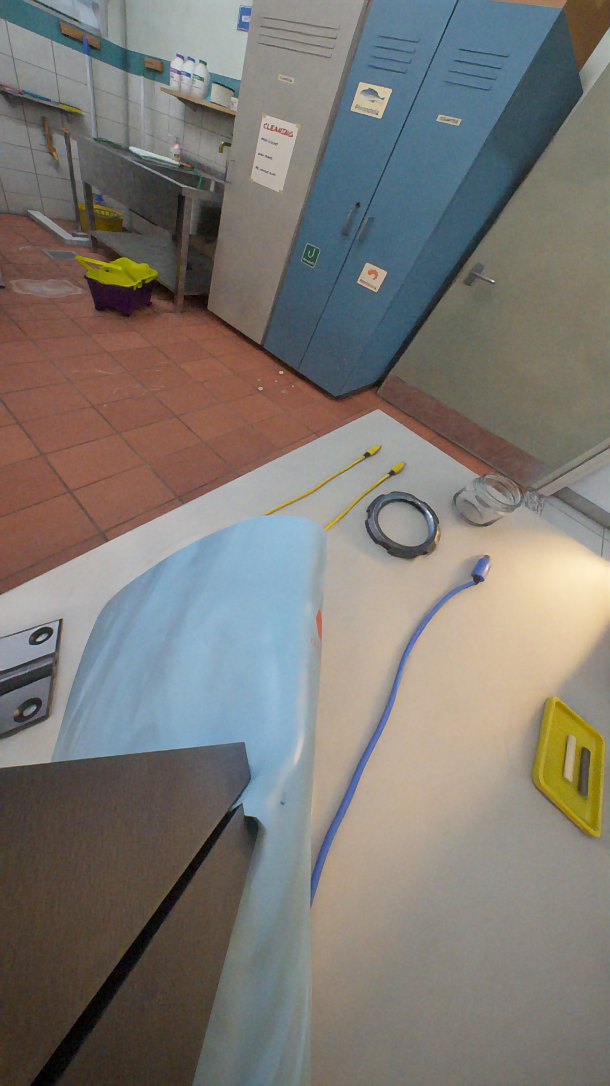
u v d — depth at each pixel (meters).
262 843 0.061
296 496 0.408
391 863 0.205
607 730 0.302
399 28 0.977
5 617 0.242
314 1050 0.155
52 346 1.467
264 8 1.186
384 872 0.202
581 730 0.293
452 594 0.359
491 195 1.226
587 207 1.139
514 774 0.257
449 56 0.933
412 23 0.954
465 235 1.329
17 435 1.071
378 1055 0.158
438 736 0.262
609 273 1.173
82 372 1.393
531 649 0.342
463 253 1.448
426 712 0.272
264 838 0.060
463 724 0.273
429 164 1.063
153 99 2.347
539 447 1.552
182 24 1.972
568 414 1.426
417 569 0.377
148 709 0.092
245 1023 0.057
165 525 0.331
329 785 0.224
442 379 1.703
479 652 0.324
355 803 0.221
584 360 1.316
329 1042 0.157
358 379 1.752
